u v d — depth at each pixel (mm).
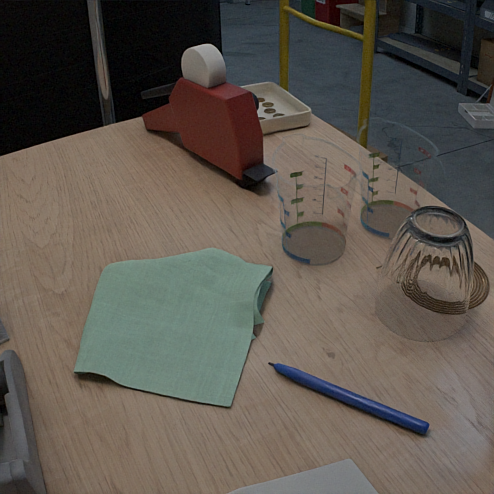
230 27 4604
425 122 2966
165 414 422
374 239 595
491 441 384
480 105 3076
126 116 1079
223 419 418
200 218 636
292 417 417
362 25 4638
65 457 387
